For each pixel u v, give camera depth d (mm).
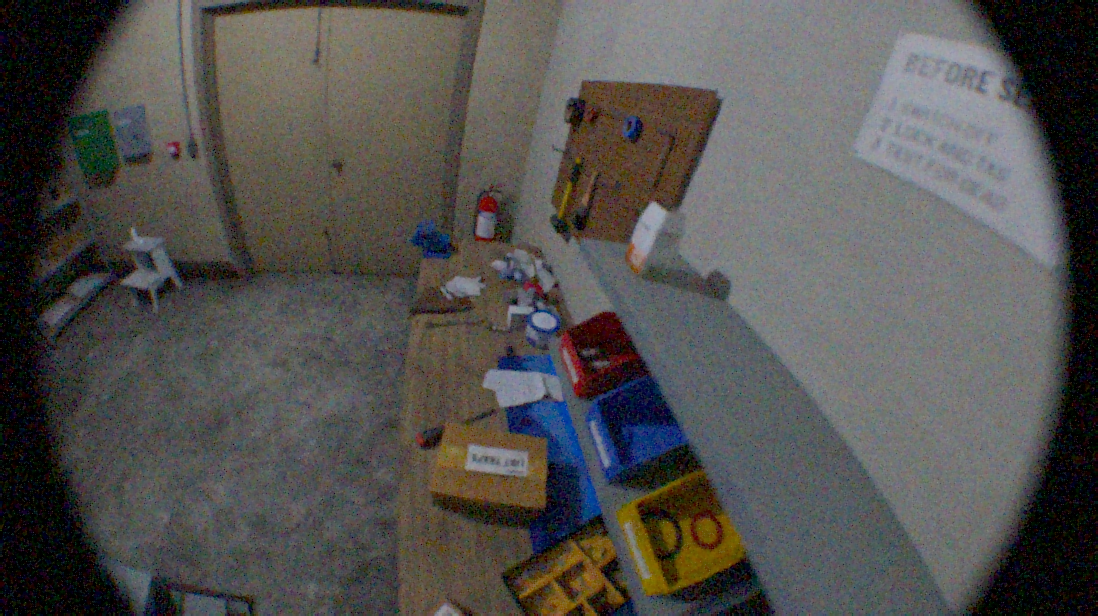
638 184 772
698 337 405
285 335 1726
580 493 672
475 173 2072
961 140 148
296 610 675
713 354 381
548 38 1579
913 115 195
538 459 618
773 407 321
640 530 361
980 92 111
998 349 129
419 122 1838
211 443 1015
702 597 325
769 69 389
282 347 1646
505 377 908
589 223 1056
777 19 344
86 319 979
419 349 915
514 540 554
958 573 104
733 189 506
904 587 129
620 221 860
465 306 1130
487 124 1870
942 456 169
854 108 269
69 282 932
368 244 2302
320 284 2218
